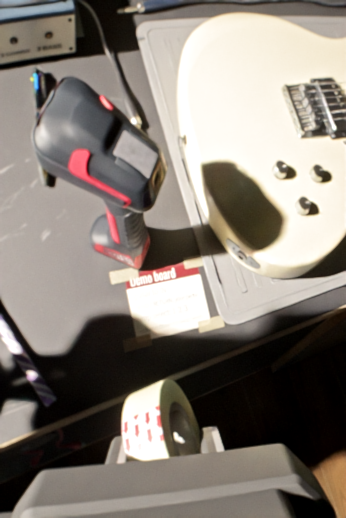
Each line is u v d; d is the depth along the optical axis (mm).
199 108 551
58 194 496
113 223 441
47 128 328
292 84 622
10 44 469
